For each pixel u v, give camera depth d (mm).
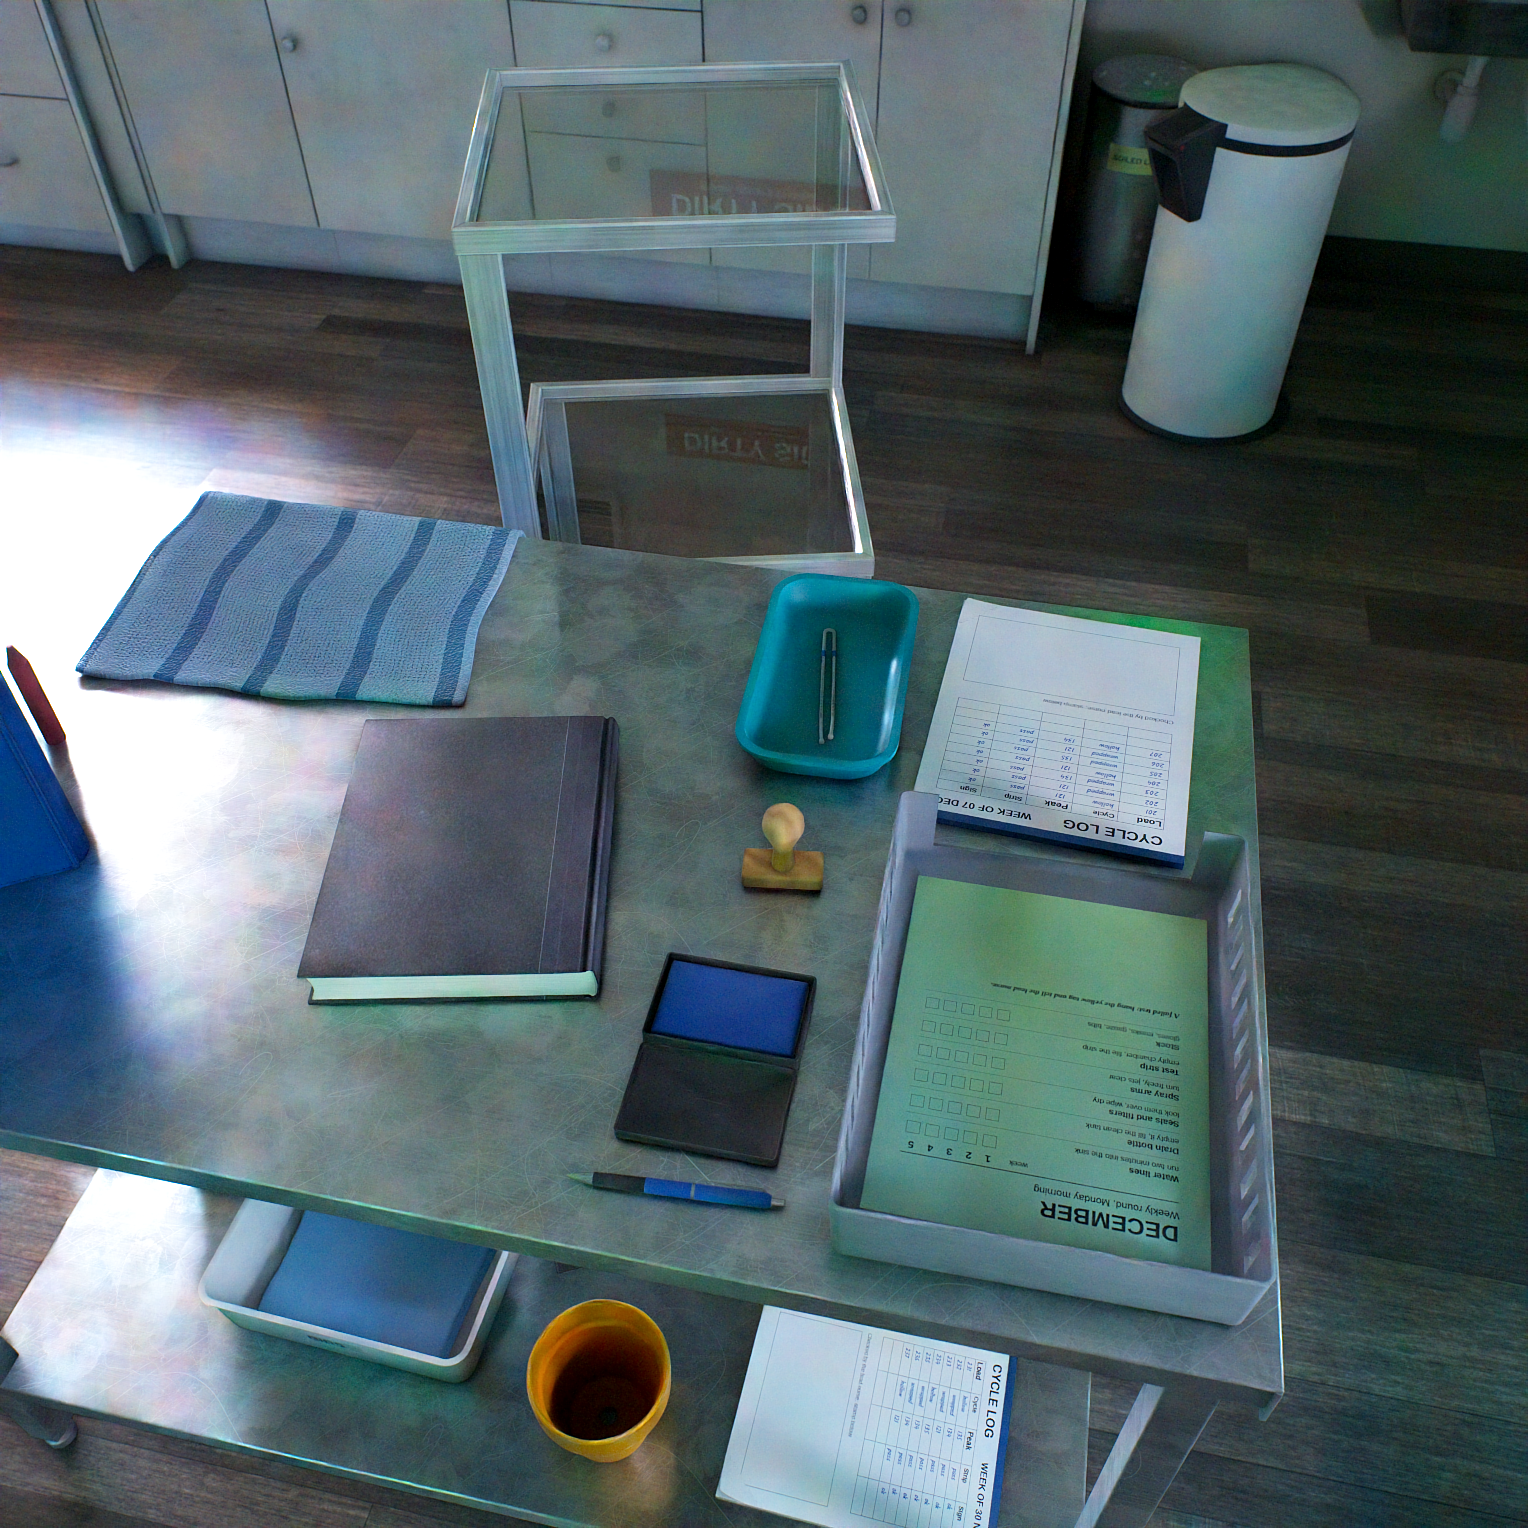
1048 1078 944
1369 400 3263
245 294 3651
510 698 1221
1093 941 1026
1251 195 2739
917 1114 926
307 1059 964
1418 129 3420
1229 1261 855
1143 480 3036
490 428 1394
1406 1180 1873
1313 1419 1657
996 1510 1398
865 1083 943
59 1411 1607
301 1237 1596
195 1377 1500
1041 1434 1456
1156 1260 854
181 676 1235
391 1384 1494
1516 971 2114
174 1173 920
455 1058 964
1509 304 3589
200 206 3608
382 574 1339
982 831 1108
